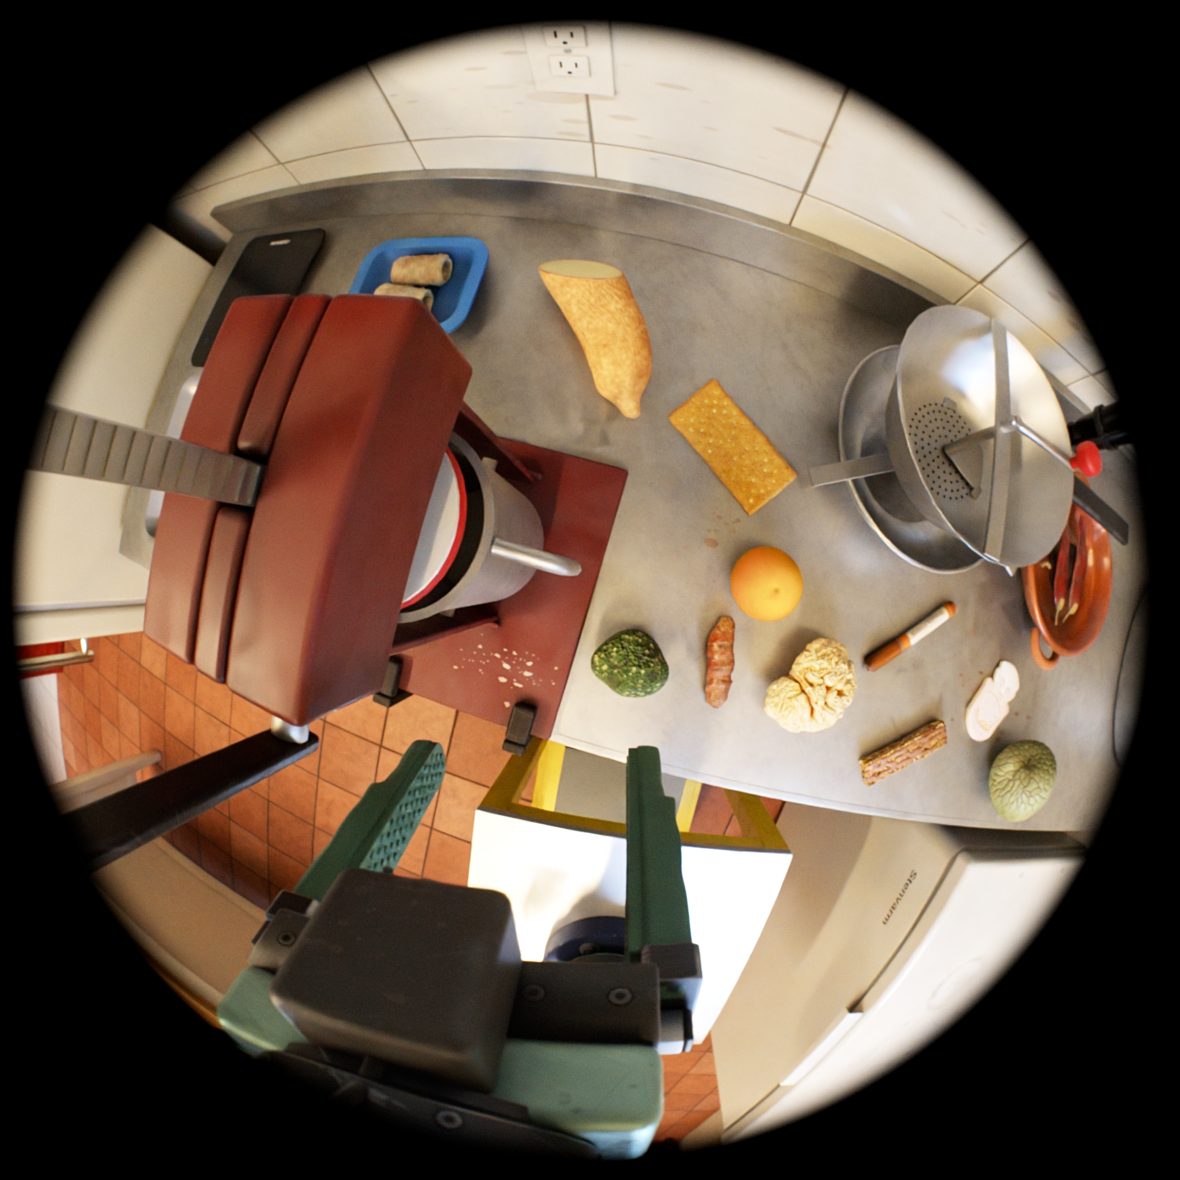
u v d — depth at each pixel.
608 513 0.484
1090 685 0.441
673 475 0.487
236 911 1.232
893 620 0.471
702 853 0.583
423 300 0.487
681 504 0.487
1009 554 0.306
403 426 0.154
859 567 0.473
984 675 0.461
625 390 0.448
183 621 0.141
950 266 0.326
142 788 0.092
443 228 0.499
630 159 0.364
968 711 0.458
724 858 0.581
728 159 0.325
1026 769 0.391
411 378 0.147
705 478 0.484
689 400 0.478
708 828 1.367
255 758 0.141
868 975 0.587
